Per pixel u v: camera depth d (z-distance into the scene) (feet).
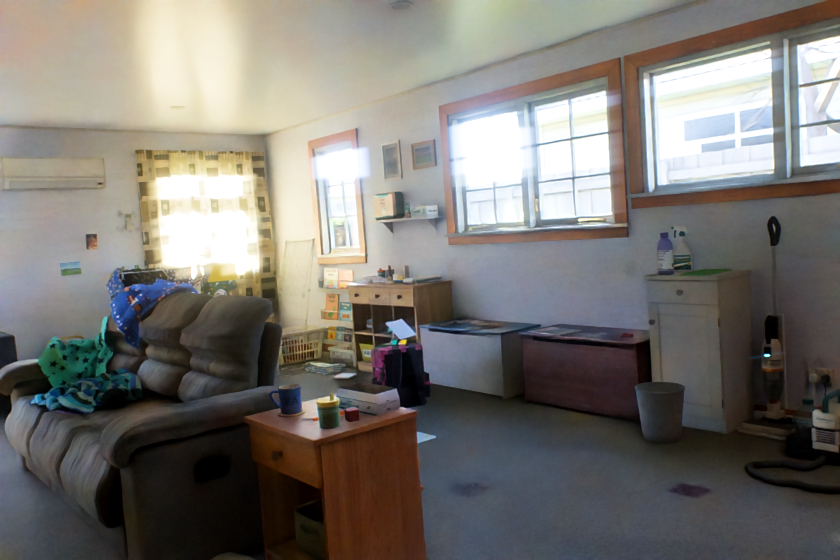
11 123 20.651
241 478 8.953
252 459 8.580
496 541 8.984
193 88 17.650
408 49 15.309
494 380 16.308
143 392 12.286
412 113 19.834
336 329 23.785
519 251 17.333
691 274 12.698
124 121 21.541
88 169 21.769
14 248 21.125
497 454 12.342
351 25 13.252
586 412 14.588
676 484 10.438
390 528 8.075
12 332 21.113
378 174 21.300
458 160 18.845
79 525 10.535
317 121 23.516
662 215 14.324
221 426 8.740
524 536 9.070
